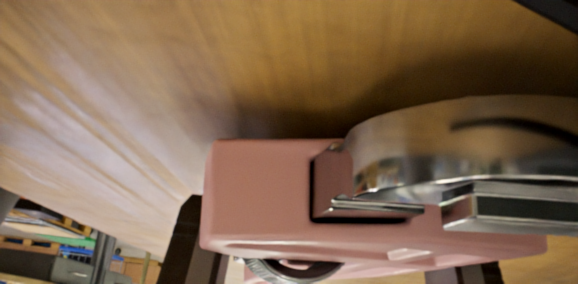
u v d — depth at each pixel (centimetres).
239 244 10.9
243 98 10.5
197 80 10.0
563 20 5.4
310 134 11.9
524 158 6.6
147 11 7.9
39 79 11.0
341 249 11.9
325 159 9.2
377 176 7.5
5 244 1007.1
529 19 6.9
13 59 10.2
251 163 10.0
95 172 18.1
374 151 7.6
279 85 9.7
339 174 8.5
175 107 11.4
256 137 12.6
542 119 6.8
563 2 5.3
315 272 13.1
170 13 7.9
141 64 9.7
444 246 9.8
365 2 7.0
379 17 7.3
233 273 47.6
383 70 8.7
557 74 8.0
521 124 6.8
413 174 7.1
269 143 10.1
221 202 9.9
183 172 16.5
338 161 8.6
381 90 9.3
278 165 10.0
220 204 9.8
